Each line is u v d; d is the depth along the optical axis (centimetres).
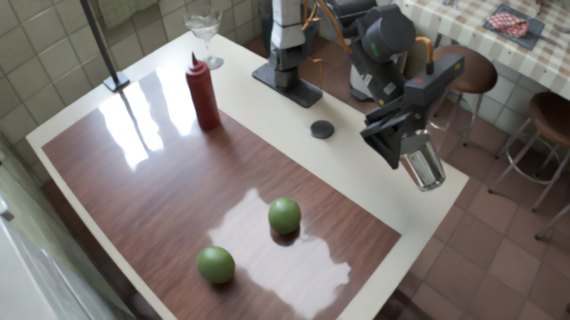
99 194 75.1
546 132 118.8
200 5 180.7
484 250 139.2
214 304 61.1
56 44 131.8
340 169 78.8
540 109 123.9
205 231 69.9
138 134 85.7
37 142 84.9
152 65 102.4
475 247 140.2
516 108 165.9
